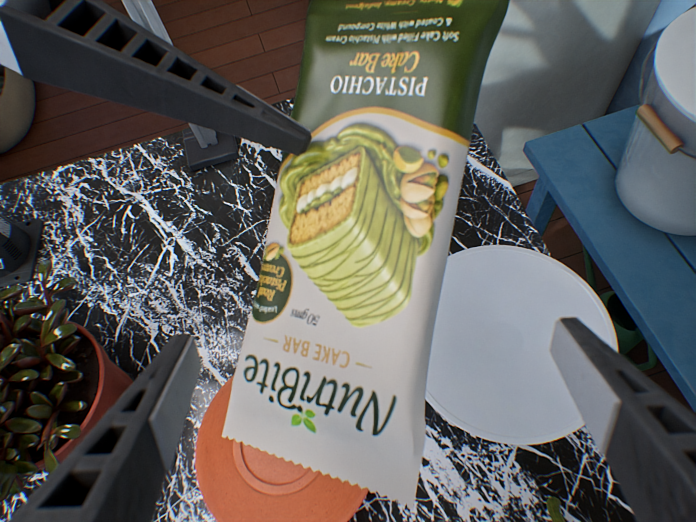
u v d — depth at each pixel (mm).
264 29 2024
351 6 185
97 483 79
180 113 167
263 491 353
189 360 113
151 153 617
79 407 373
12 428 345
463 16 164
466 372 358
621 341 1169
